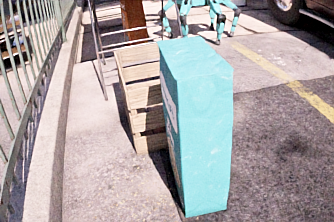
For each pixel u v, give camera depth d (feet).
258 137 3.832
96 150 3.973
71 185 3.388
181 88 2.039
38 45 4.602
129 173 3.502
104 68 6.699
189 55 2.374
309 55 6.333
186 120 2.189
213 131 2.263
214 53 2.381
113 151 3.919
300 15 7.879
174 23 9.856
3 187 2.068
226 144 2.365
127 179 3.412
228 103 2.157
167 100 2.583
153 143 3.738
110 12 13.404
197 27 9.102
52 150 3.369
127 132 4.287
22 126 3.004
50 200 2.678
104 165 3.677
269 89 4.991
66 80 5.509
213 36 8.073
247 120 4.221
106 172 3.554
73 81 6.243
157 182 3.320
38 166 3.095
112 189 3.283
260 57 6.375
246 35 7.959
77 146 4.097
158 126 3.623
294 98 4.626
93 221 2.872
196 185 2.557
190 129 2.228
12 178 2.449
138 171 3.519
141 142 3.686
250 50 6.827
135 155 3.798
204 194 2.647
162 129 3.980
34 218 2.400
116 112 4.837
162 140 3.748
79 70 6.799
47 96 4.721
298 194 2.828
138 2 6.694
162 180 3.340
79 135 4.343
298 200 2.752
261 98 4.742
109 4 15.966
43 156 3.256
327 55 6.309
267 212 2.709
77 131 4.448
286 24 8.809
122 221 2.852
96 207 3.049
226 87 2.084
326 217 2.402
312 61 5.994
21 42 8.487
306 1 7.145
